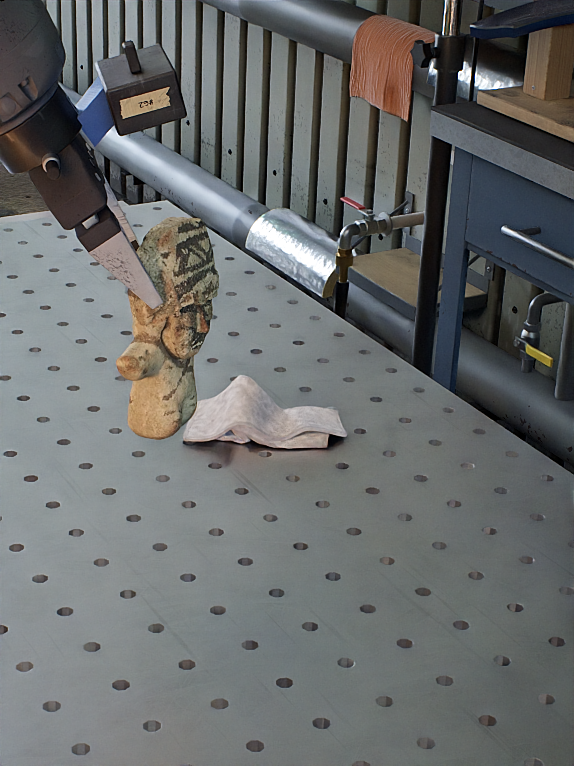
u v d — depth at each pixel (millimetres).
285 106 3439
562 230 1790
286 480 1300
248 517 1240
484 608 1133
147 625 1094
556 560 1200
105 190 951
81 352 1522
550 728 1006
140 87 927
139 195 4251
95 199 933
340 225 3350
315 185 3411
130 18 4070
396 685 1042
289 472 1313
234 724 996
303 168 3420
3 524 1213
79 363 1498
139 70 940
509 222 1876
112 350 1530
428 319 2282
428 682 1047
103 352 1525
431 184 2191
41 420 1391
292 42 3369
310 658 1066
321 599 1135
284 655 1068
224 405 1371
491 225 1909
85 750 974
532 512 1268
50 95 930
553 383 2623
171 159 3725
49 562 1165
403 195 3111
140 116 936
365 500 1274
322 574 1166
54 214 934
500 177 1874
